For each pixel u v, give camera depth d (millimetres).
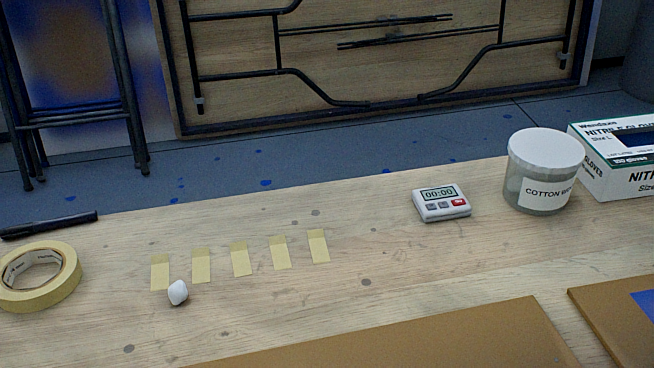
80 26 2125
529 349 668
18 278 786
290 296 751
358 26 2262
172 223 869
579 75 2595
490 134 2398
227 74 2260
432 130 2431
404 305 735
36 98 2216
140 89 2281
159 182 2183
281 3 2216
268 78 2349
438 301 739
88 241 841
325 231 848
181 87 2293
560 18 2490
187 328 713
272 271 787
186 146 2373
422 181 938
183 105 2330
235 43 2253
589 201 890
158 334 707
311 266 793
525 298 728
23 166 2093
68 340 703
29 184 2120
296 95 2409
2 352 691
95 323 722
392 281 768
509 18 2441
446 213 852
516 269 780
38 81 2187
